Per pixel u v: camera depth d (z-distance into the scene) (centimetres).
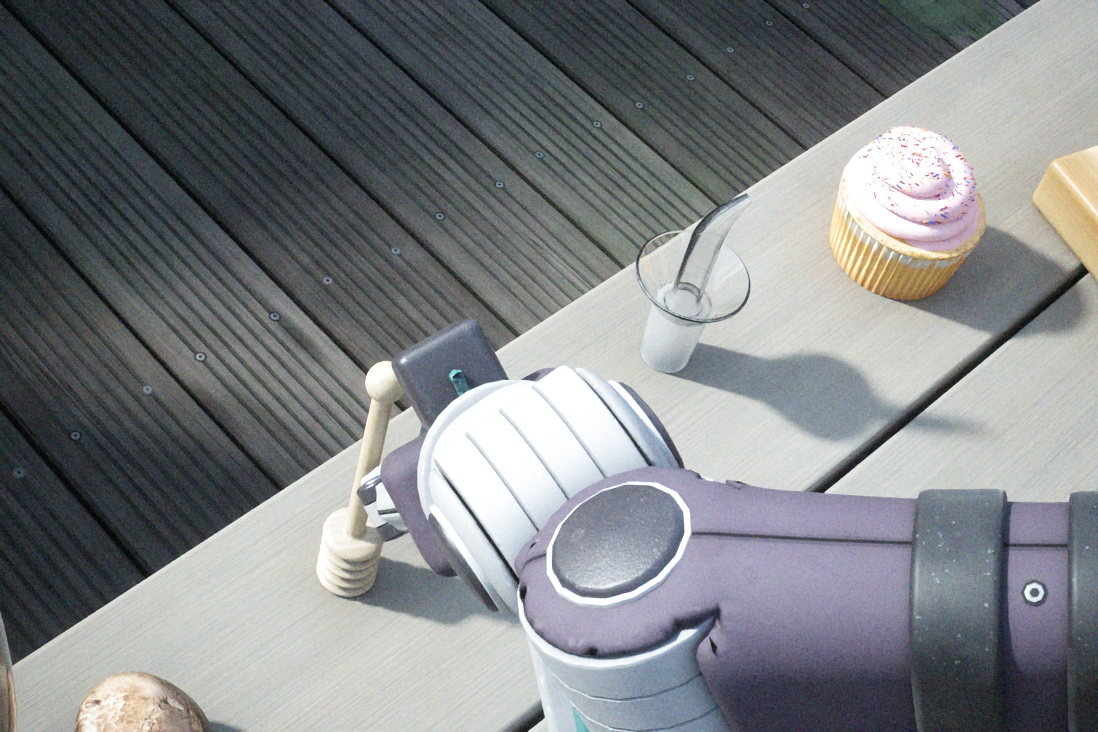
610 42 212.5
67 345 172.2
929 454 72.5
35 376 169.4
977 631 30.8
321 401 174.2
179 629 61.5
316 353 177.5
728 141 206.3
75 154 186.8
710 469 69.9
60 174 184.8
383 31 206.3
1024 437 74.0
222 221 185.5
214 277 180.7
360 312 181.5
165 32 199.8
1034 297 78.8
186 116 192.8
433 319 182.7
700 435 70.8
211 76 197.1
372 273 184.8
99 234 181.1
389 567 64.6
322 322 180.2
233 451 168.8
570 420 36.9
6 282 175.2
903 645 31.4
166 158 188.7
